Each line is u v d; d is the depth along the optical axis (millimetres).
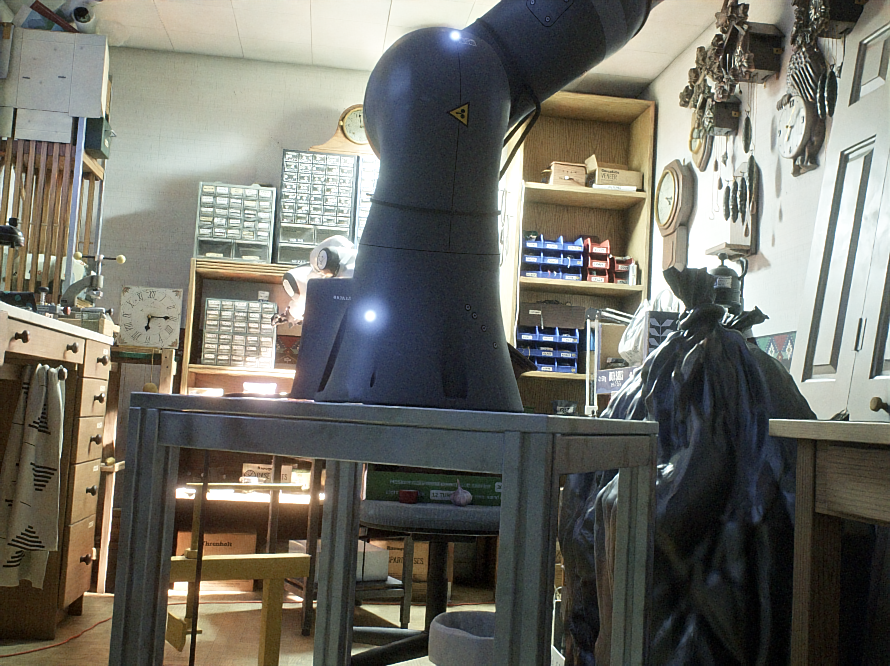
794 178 2948
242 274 4024
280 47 4201
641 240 4248
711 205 3583
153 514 1002
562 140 4488
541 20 1141
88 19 3584
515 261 4117
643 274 4190
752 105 3284
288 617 3318
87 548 3110
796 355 2501
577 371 4420
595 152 4504
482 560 4264
